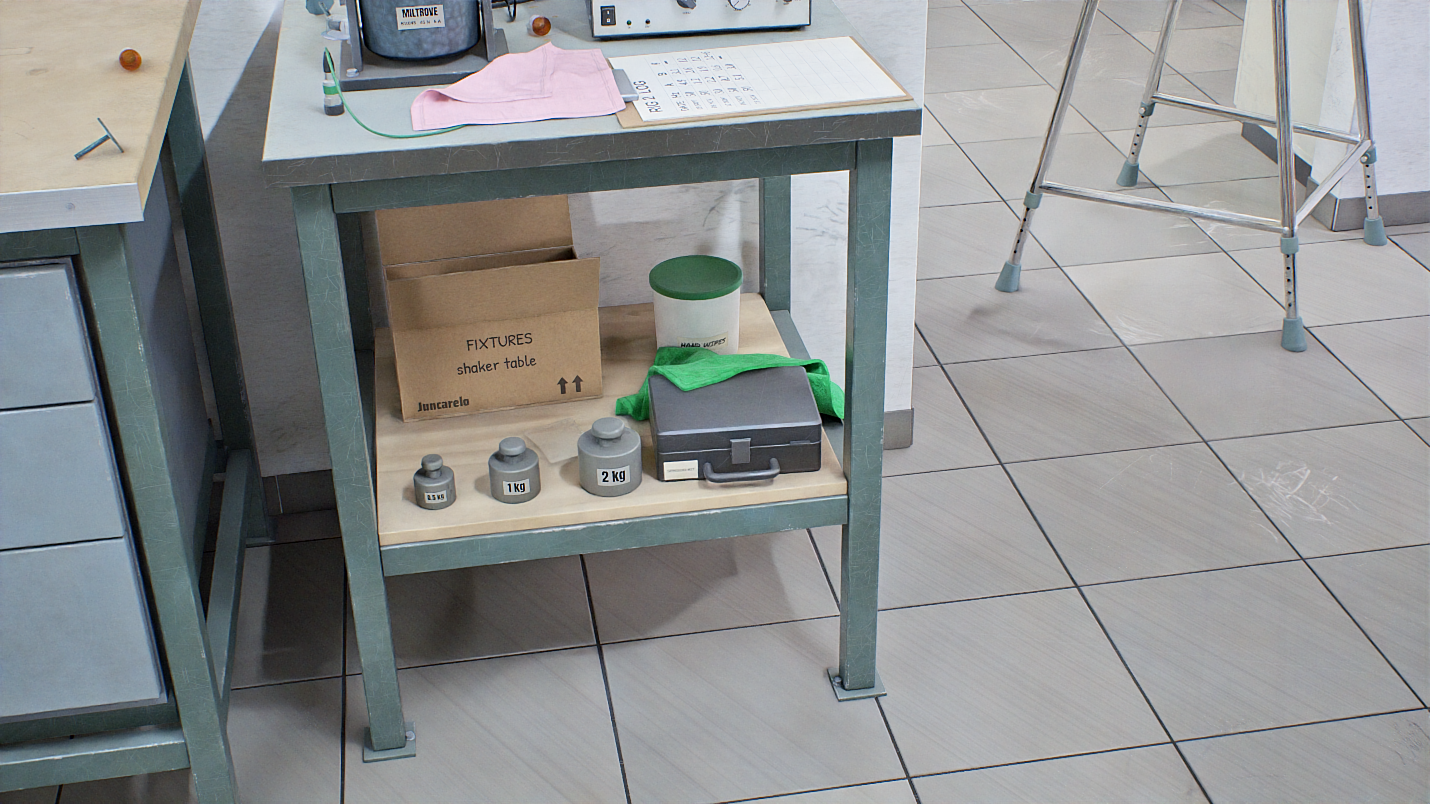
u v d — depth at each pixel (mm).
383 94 1909
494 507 2071
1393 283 3285
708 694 2262
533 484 2076
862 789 2100
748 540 2571
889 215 1934
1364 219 3491
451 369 2228
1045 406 2902
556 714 2232
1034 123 4060
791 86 1894
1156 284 3300
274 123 1836
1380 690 2245
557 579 2493
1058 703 2233
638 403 2241
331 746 2187
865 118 1837
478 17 1963
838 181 2552
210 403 2547
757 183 2531
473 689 2280
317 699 2268
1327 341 3085
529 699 2260
